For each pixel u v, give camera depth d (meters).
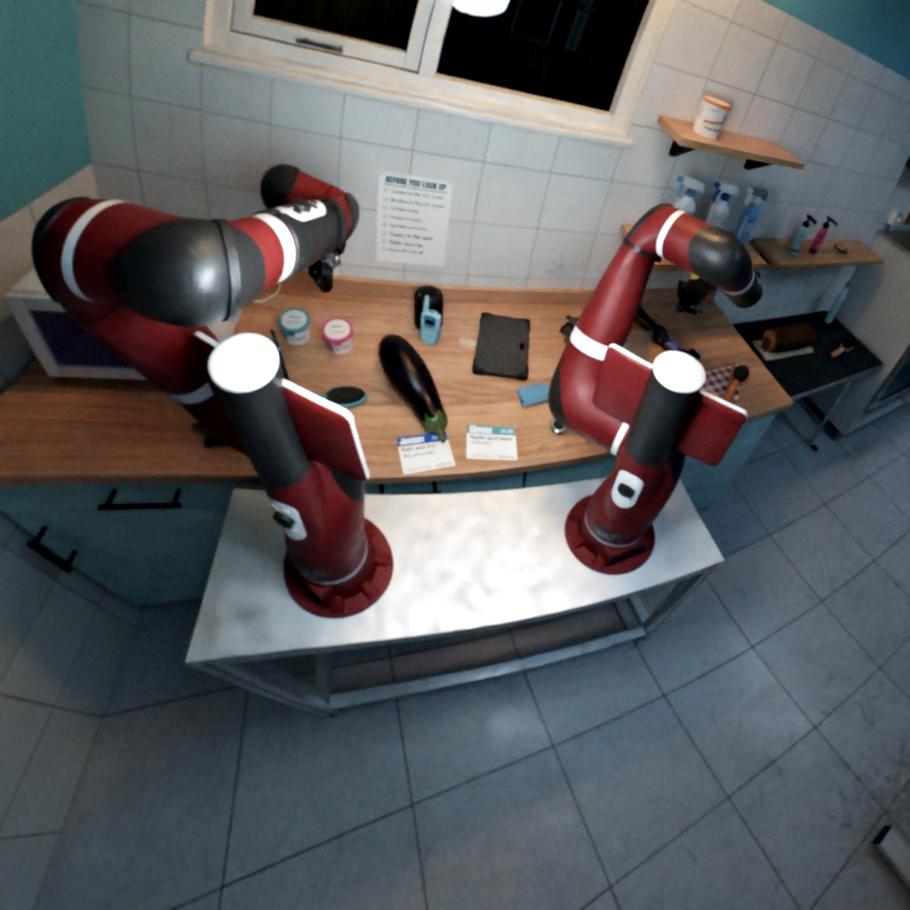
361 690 0.338
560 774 0.413
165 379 0.181
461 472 0.660
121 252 0.122
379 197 0.871
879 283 2.321
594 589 0.579
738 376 1.391
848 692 0.900
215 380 0.184
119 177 0.353
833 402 2.375
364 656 0.442
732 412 0.619
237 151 0.574
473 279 1.132
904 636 1.182
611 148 1.262
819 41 1.569
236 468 0.328
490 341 1.028
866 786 0.548
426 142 0.913
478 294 1.141
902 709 0.842
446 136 0.943
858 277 2.427
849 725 0.766
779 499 1.801
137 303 0.126
